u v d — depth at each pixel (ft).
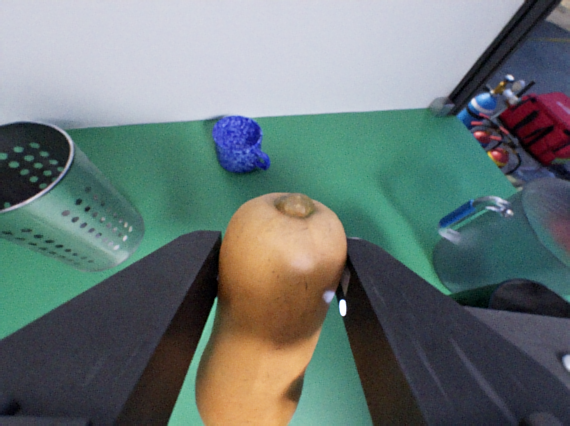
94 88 1.364
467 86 1.924
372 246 0.316
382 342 0.188
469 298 0.729
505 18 1.573
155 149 1.547
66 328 0.171
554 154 6.452
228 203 1.424
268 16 1.255
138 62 1.301
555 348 0.243
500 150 4.667
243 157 1.381
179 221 1.328
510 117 6.739
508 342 0.185
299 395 0.379
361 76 1.717
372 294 0.226
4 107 1.336
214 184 1.476
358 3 1.299
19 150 1.414
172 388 0.192
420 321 0.198
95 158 1.455
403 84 1.871
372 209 1.540
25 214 0.696
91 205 0.869
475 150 1.967
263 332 0.266
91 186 0.856
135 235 1.189
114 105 1.479
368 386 0.209
